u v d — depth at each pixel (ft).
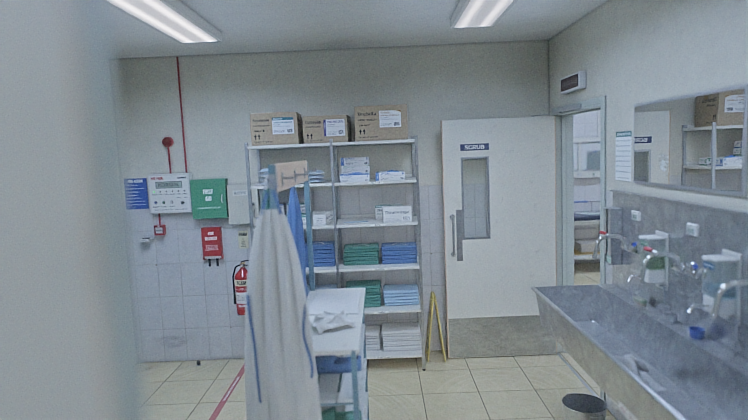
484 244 15.001
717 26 7.680
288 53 15.141
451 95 15.256
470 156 14.742
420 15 11.753
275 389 7.385
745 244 7.214
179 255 15.762
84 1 1.691
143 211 15.620
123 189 1.892
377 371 14.700
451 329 15.258
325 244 14.696
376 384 13.883
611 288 11.093
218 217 15.307
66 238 1.248
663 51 9.134
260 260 7.253
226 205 15.286
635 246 9.965
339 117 14.110
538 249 15.013
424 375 14.309
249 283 7.286
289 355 7.397
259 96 15.268
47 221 1.180
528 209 14.894
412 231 15.668
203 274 15.821
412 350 14.884
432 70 15.183
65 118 1.264
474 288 15.134
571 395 11.198
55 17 1.242
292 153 15.438
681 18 8.564
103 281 1.656
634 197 10.296
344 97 15.267
